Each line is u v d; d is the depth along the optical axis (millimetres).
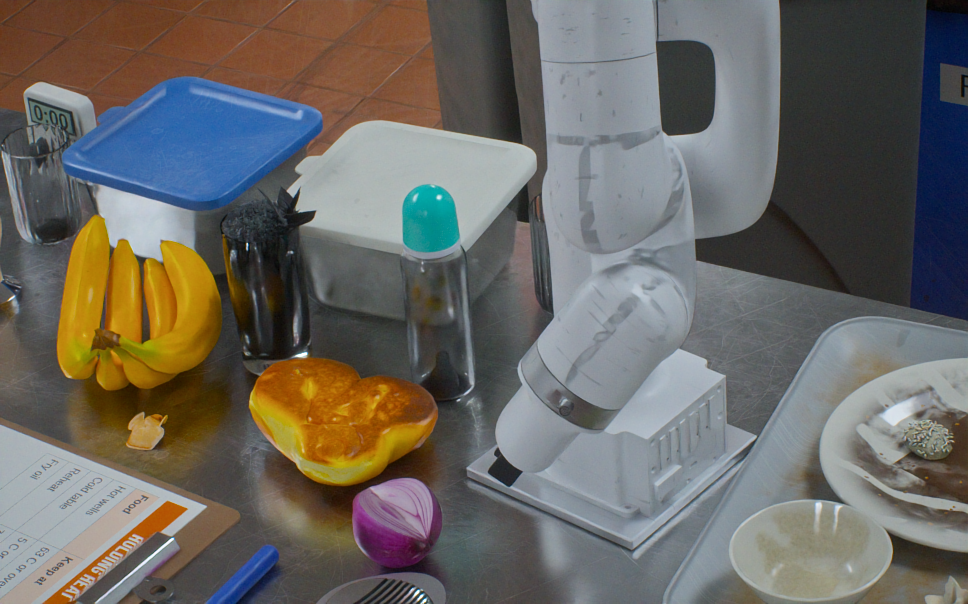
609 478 2089
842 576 2012
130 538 2126
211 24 4920
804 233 3181
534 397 1855
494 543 2097
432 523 2051
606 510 2105
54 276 2481
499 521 2120
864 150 3158
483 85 3277
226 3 4989
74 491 2185
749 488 2113
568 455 2110
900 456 2137
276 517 2144
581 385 1839
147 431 2237
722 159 1986
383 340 2351
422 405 2195
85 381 2329
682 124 3027
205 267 2347
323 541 2114
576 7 1776
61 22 4973
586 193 1800
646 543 2083
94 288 2339
